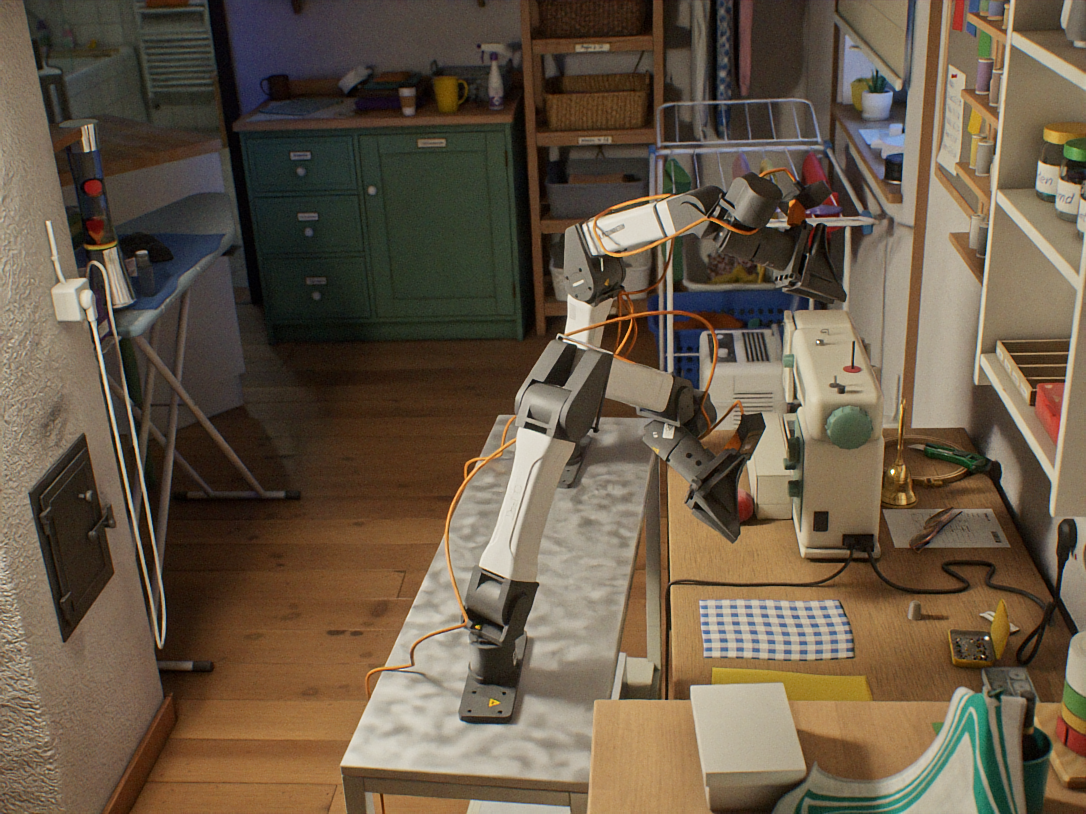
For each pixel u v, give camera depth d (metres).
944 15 2.660
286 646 3.227
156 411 4.373
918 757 1.448
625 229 2.058
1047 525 1.999
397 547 3.646
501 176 4.781
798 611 1.918
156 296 2.912
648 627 2.688
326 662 3.157
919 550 2.055
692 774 1.440
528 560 1.730
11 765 2.404
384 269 4.964
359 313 5.045
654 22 4.582
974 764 1.256
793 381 2.224
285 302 5.050
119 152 4.164
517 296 4.970
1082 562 1.700
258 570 3.568
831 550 2.030
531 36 4.655
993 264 1.745
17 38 2.290
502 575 1.716
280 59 5.171
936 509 2.177
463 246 4.910
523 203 5.142
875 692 1.736
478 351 4.976
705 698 1.474
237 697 3.046
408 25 5.080
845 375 1.989
